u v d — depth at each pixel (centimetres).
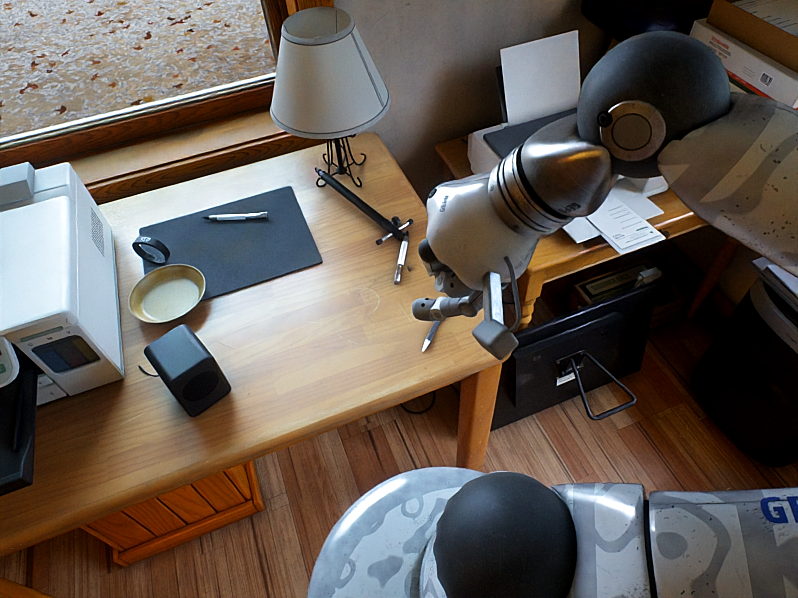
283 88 106.3
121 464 87.1
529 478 41.6
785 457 148.0
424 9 130.0
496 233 36.1
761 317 135.2
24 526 81.7
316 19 109.6
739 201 26.4
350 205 123.8
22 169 101.5
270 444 88.7
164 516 138.2
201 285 108.4
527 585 35.6
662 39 26.6
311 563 145.2
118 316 104.6
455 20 135.1
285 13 129.9
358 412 92.0
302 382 95.0
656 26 126.0
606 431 164.5
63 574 146.5
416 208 122.1
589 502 38.5
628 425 165.4
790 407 135.9
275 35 134.5
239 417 91.4
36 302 83.3
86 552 149.8
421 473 63.3
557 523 37.8
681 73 25.7
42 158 134.4
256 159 139.7
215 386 90.4
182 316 103.4
